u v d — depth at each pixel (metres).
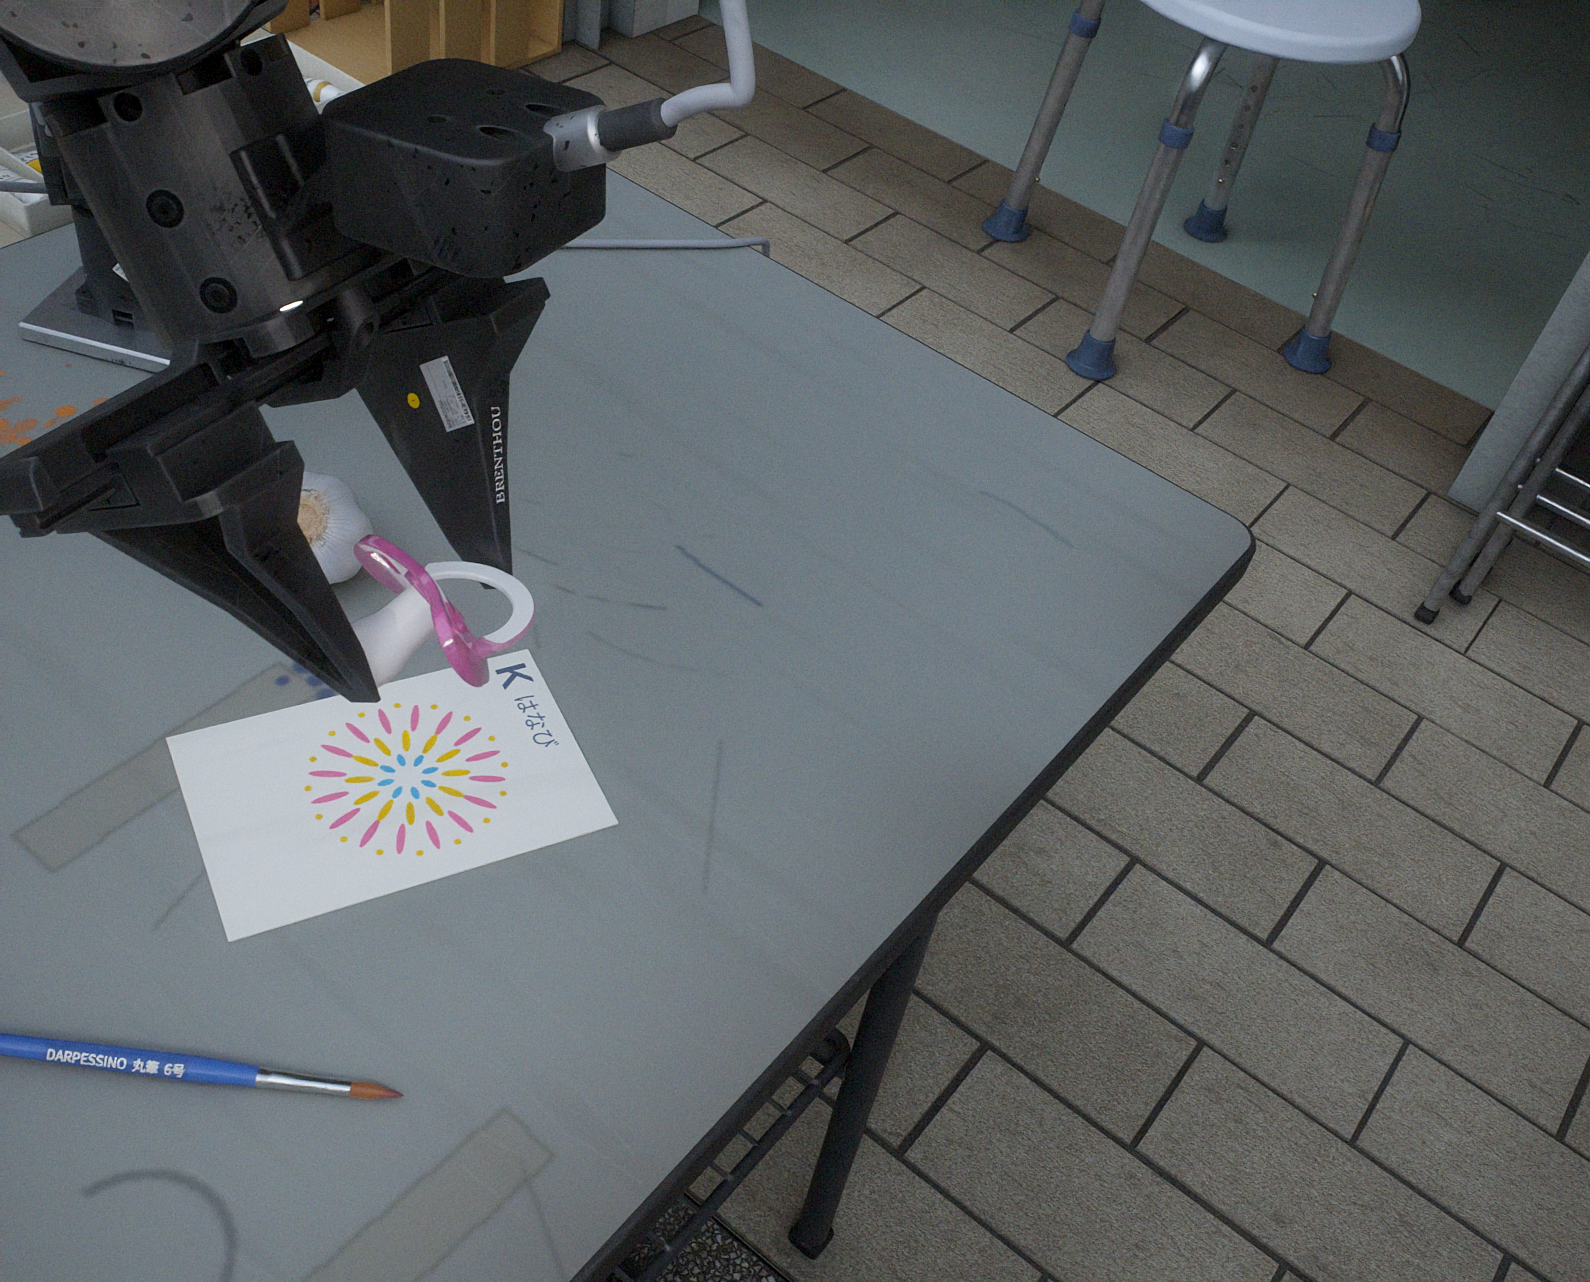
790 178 2.492
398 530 0.704
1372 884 1.627
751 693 0.666
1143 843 1.618
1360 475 2.151
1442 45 3.330
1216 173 2.492
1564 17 3.569
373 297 0.394
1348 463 2.167
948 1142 1.345
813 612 0.708
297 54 1.046
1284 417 2.224
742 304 0.877
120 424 0.343
